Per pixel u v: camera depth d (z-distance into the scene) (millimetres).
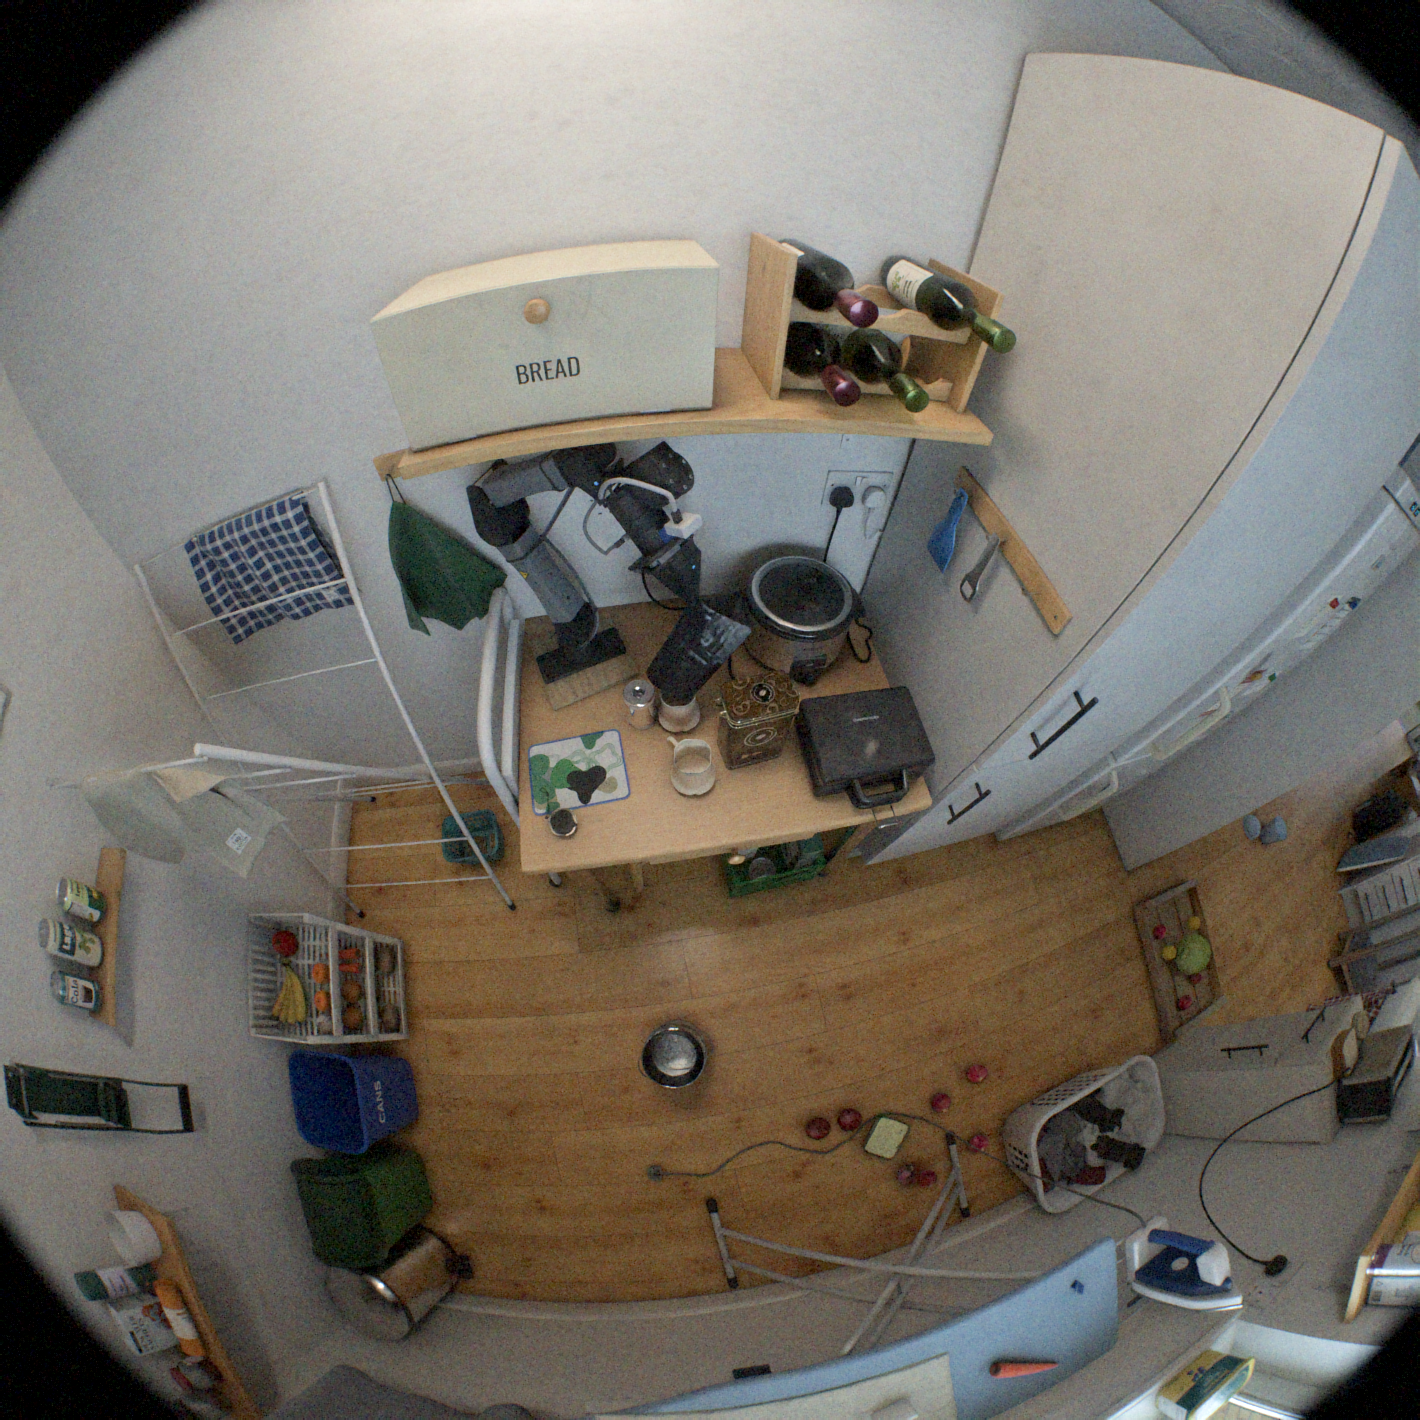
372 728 1346
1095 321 396
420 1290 581
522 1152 1078
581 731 989
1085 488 511
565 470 601
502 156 334
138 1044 377
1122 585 490
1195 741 1202
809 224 508
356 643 1033
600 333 434
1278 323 183
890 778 950
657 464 572
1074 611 580
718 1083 1263
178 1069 458
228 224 215
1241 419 271
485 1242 878
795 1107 1235
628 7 172
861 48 248
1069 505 546
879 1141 1154
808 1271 930
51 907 273
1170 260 257
